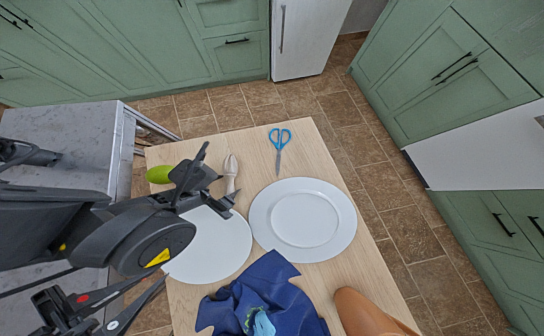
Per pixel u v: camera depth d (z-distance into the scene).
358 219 0.297
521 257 0.780
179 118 1.356
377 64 1.151
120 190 0.337
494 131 0.708
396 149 1.278
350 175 1.218
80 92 1.166
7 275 0.270
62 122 0.352
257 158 0.330
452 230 1.096
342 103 1.399
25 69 0.937
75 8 0.729
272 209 0.279
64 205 0.094
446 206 1.035
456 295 1.002
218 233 0.283
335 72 1.495
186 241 0.137
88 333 0.139
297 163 0.327
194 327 0.251
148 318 0.968
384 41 1.046
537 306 0.786
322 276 0.271
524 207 0.711
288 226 0.273
